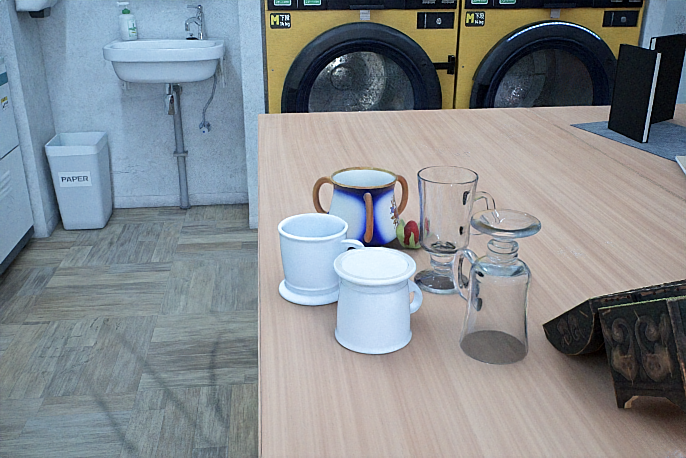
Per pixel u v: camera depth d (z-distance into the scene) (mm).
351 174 1043
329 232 893
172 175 3391
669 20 3728
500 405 662
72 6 3049
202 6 3038
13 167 2771
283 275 928
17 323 2359
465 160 1441
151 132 3299
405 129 1692
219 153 3377
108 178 3259
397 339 749
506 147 1538
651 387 606
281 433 623
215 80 3172
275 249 1009
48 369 2099
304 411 653
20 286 2619
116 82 3193
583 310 697
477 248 1013
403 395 677
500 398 673
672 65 1705
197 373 2080
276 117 1813
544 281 912
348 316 744
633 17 3021
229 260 2842
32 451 1755
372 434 622
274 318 819
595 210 1163
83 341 2250
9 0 2724
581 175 1345
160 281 2661
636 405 663
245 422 1864
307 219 892
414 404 664
